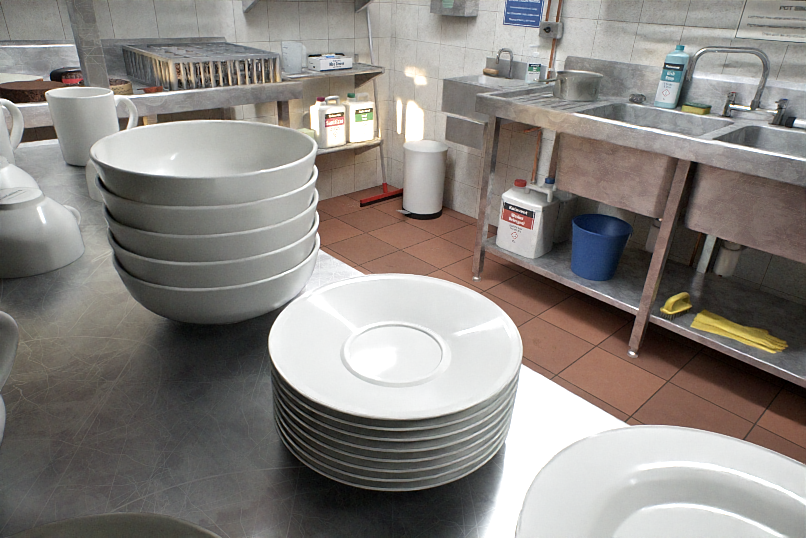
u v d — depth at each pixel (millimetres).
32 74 2411
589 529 229
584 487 245
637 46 2573
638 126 1975
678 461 262
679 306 2207
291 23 3166
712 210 1936
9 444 337
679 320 2182
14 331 353
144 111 2124
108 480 315
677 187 1971
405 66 3654
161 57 2231
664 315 2211
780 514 244
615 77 2654
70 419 356
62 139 781
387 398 292
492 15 3076
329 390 290
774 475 256
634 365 2247
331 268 553
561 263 2588
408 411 274
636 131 1979
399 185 4028
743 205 1862
